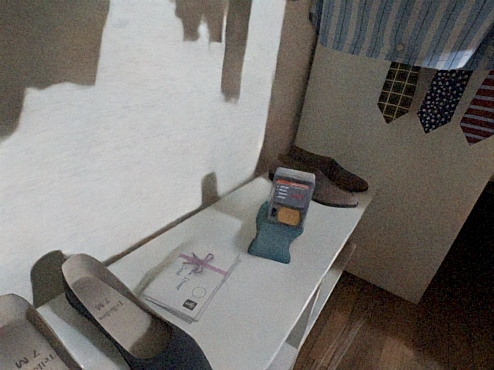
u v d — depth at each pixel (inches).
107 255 21.33
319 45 35.89
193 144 24.74
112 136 18.13
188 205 27.33
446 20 16.75
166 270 20.21
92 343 15.58
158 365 13.90
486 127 28.19
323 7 20.24
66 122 15.50
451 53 17.33
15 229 15.24
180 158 24.02
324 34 20.78
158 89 19.72
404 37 18.07
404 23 17.92
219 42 22.95
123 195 20.52
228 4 22.22
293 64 34.66
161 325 16.46
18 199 14.85
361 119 36.19
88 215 18.76
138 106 18.90
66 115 15.37
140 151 20.35
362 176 38.49
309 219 28.76
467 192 32.64
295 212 24.73
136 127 19.36
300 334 26.18
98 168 18.13
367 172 37.97
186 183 25.87
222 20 22.34
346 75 35.41
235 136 29.78
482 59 18.12
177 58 20.11
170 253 22.29
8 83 12.75
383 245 40.15
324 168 35.94
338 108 37.21
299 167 35.08
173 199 25.19
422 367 32.40
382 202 38.25
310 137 40.48
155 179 22.52
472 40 16.80
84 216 18.54
